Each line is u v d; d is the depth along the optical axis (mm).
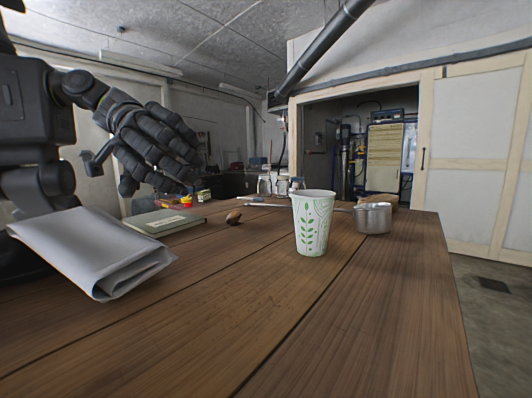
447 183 1879
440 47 1713
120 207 3373
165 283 264
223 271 296
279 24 2415
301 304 222
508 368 765
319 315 203
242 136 5681
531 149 1410
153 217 544
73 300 217
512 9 1368
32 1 1657
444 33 1676
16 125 449
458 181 1811
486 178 1653
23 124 455
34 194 533
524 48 1365
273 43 2873
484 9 1461
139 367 143
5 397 115
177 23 2271
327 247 369
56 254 192
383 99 3865
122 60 2469
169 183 191
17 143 466
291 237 424
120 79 3199
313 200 304
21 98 442
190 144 211
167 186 191
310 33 2575
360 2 1424
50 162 545
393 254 328
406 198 3921
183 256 345
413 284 243
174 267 307
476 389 114
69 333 168
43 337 160
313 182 3686
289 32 2594
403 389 122
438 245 349
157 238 424
